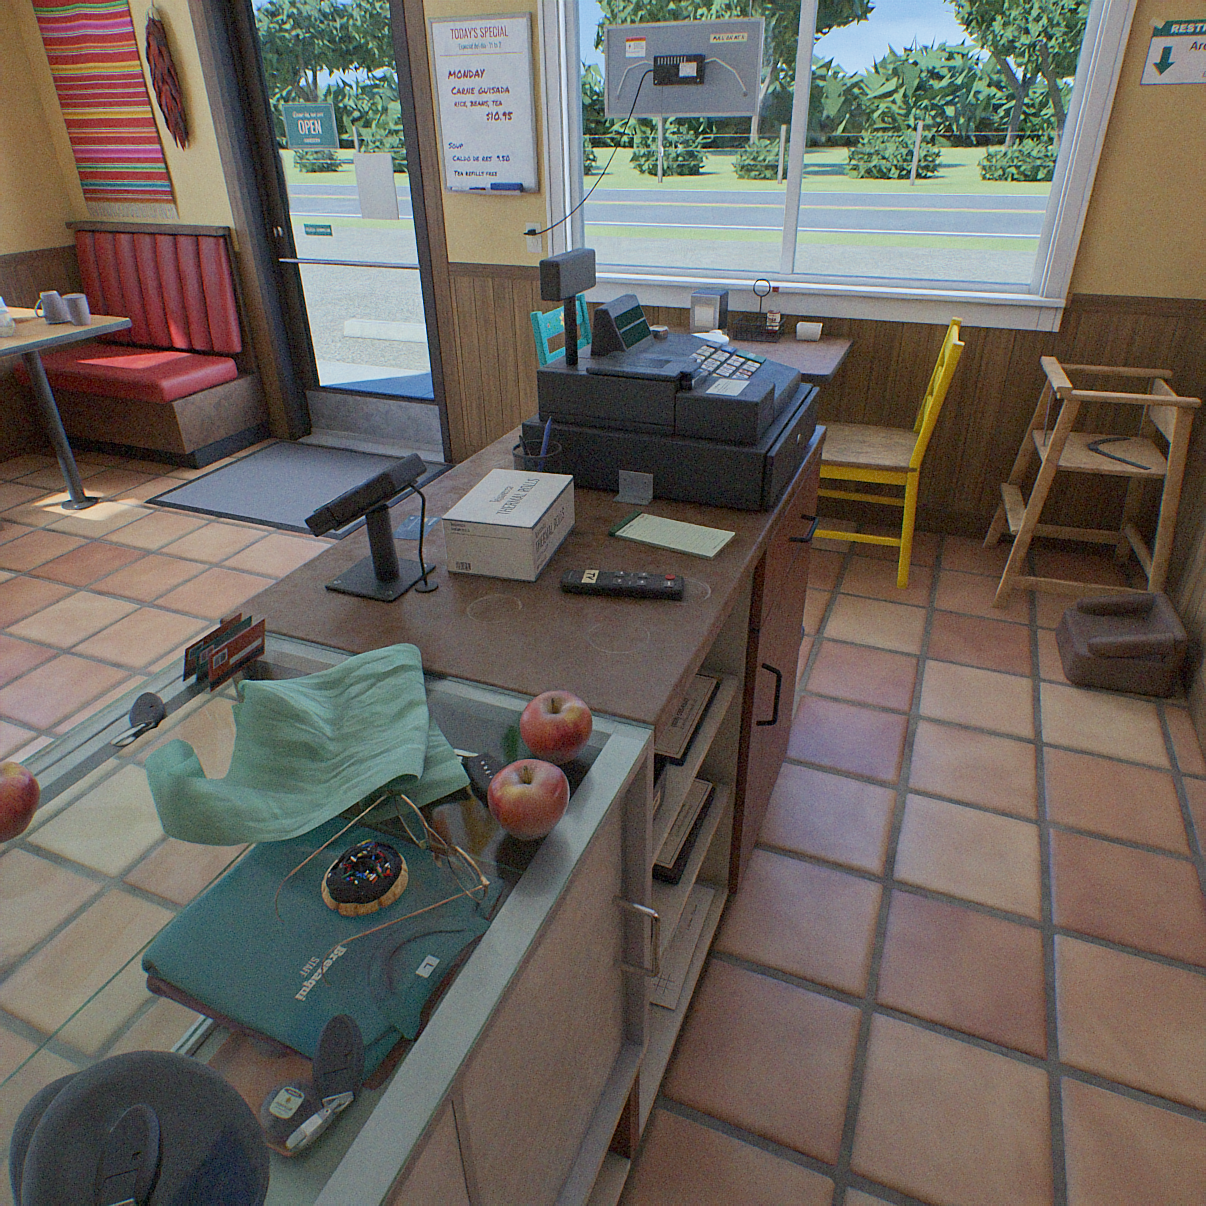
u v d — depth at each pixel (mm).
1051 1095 1464
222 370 4163
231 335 4192
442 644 1035
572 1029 897
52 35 3945
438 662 1001
